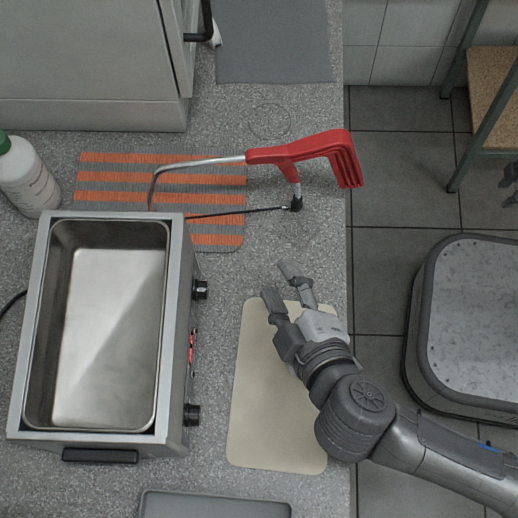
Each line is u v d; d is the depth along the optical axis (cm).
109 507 88.1
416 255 196.2
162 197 103.4
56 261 81.6
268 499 85.4
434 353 159.5
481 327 161.4
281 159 86.5
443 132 210.6
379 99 215.3
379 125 211.9
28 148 91.8
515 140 179.8
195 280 91.9
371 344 187.2
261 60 112.4
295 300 97.5
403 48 199.0
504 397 155.5
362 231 199.3
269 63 112.1
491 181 204.0
